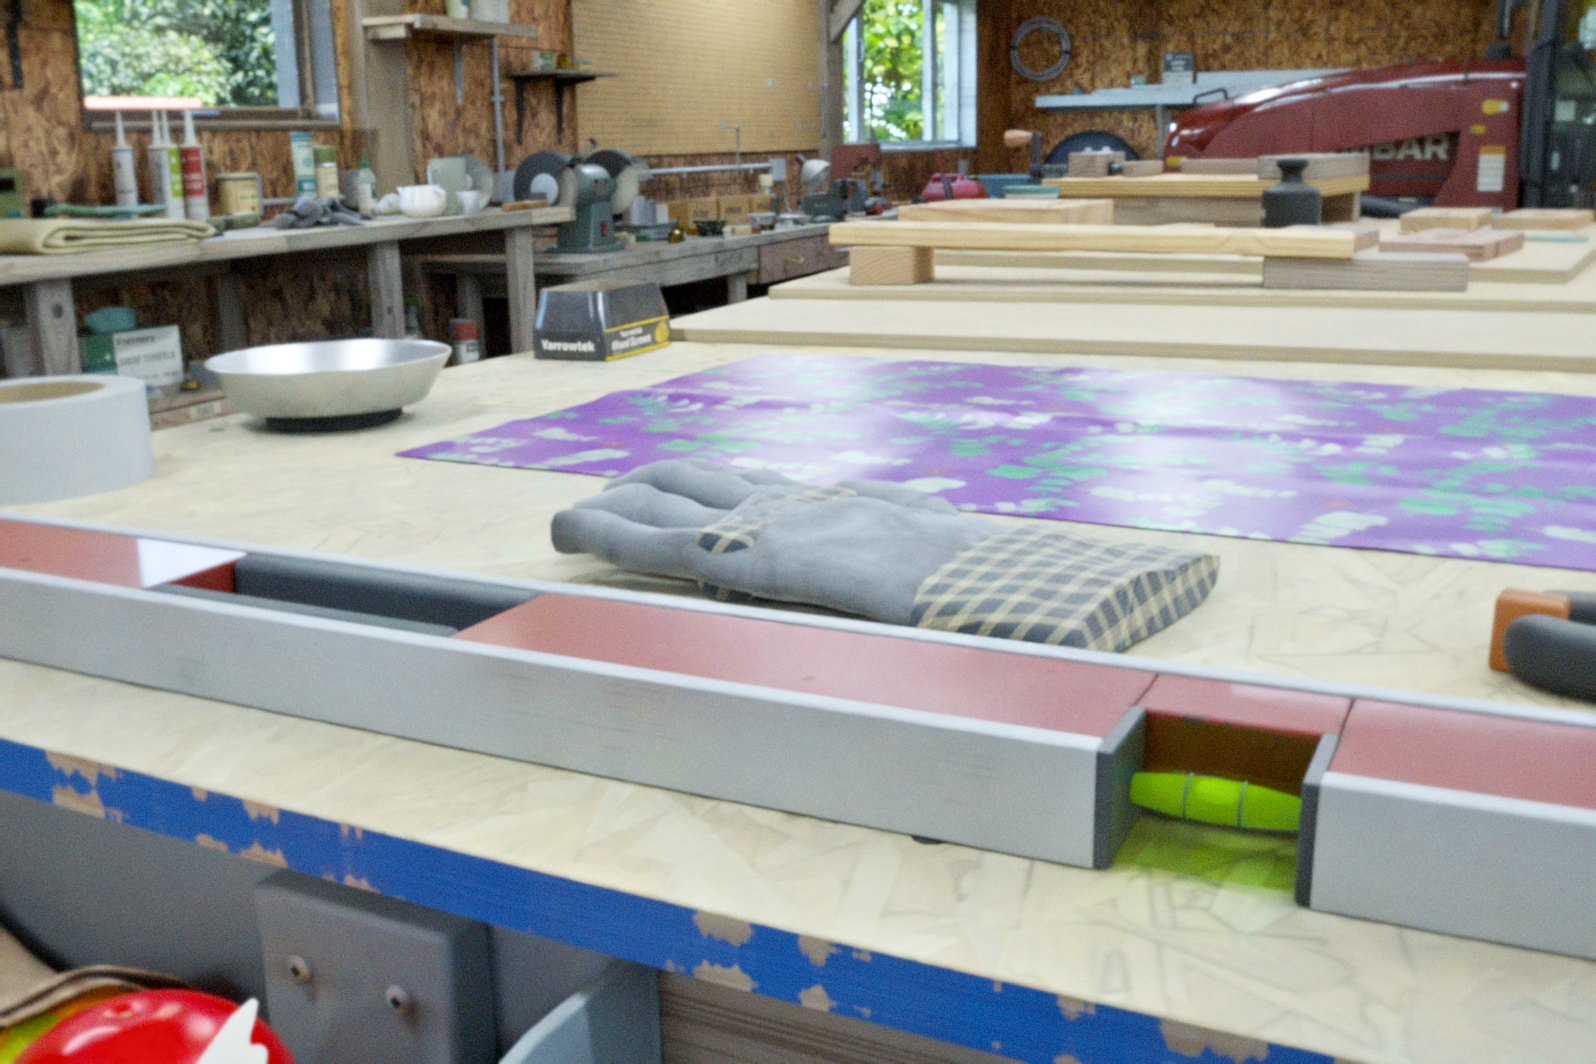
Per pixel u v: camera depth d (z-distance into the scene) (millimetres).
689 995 392
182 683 475
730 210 6664
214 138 4117
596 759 407
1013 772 353
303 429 925
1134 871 350
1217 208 2077
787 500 604
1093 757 343
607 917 351
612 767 405
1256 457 785
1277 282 1420
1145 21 10838
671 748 395
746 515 584
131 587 491
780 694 380
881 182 8809
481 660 417
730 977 338
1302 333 1189
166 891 474
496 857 364
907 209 1793
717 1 6770
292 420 925
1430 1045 278
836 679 393
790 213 7463
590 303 1194
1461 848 311
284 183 4384
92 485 766
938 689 385
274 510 725
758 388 1044
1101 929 324
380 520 700
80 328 3757
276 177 4352
